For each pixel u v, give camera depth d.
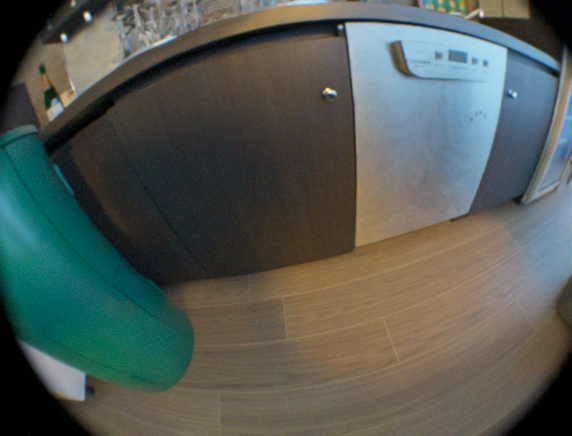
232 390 0.496
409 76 0.395
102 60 0.435
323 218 0.644
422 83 0.407
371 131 0.481
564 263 0.459
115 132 0.376
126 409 0.370
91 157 0.389
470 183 0.647
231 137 0.448
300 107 0.428
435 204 0.684
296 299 0.764
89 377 0.435
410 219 0.712
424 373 0.439
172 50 0.293
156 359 0.442
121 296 0.400
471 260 0.704
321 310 0.709
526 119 0.480
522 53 0.317
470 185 0.653
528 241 0.650
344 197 0.603
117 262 0.449
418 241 0.863
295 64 0.367
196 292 0.845
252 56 0.344
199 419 0.400
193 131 0.422
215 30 0.288
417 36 0.331
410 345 0.529
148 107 0.362
